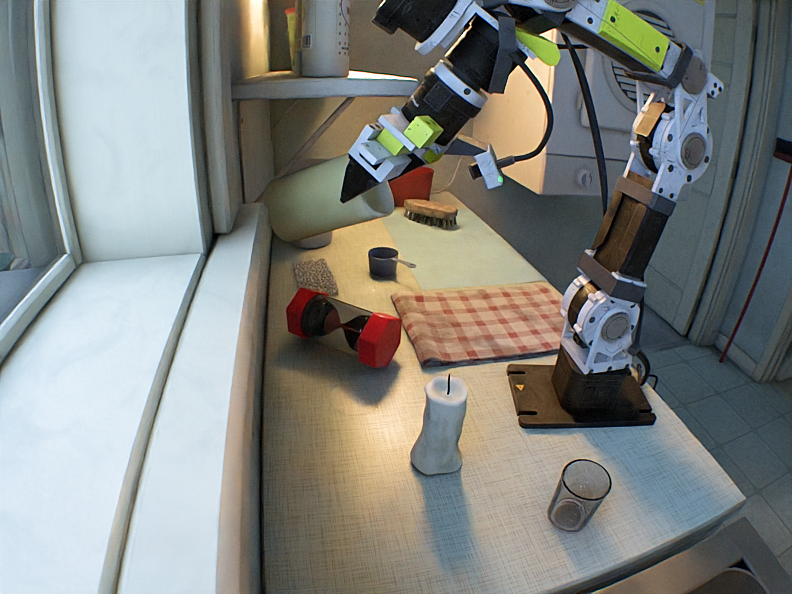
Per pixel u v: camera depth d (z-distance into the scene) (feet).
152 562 0.350
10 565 0.302
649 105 1.443
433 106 1.238
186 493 0.433
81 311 0.753
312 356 2.239
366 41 4.096
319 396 1.976
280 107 4.270
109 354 0.643
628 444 1.675
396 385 2.058
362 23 4.000
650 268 8.544
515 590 1.150
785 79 4.901
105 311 0.757
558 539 1.306
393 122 1.225
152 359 0.640
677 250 7.697
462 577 1.207
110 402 0.547
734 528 1.201
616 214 1.588
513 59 1.086
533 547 1.288
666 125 1.295
